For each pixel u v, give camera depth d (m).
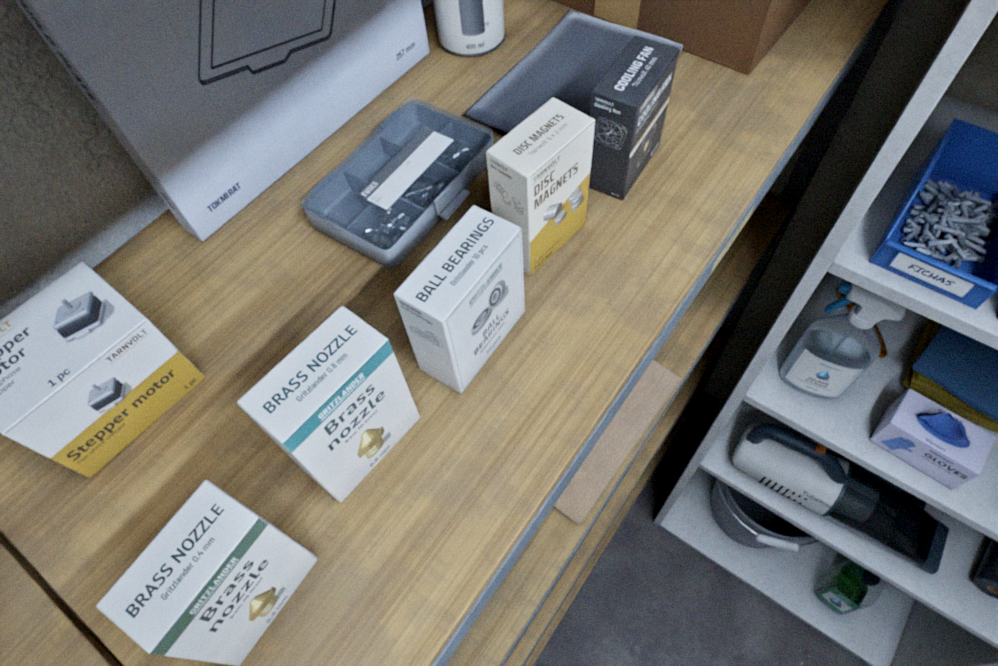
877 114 0.892
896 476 0.897
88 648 0.340
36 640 0.344
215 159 0.460
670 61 0.436
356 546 0.362
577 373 0.413
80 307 0.367
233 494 0.381
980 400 0.885
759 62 0.569
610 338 0.426
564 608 1.442
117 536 0.371
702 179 0.498
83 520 0.377
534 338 0.429
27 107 0.403
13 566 0.365
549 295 0.447
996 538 0.858
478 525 0.365
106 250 0.496
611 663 1.485
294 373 0.309
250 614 0.317
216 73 0.427
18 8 0.374
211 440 0.401
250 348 0.435
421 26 0.571
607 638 1.513
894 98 0.862
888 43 0.817
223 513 0.284
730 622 1.519
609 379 0.410
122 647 0.340
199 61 0.413
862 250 0.688
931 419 0.856
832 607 1.485
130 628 0.261
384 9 0.524
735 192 0.489
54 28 0.337
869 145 0.932
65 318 0.363
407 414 0.383
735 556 1.580
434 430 0.397
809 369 0.915
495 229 0.364
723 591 1.555
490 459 0.385
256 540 0.289
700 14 0.546
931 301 0.650
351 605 0.346
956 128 0.688
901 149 0.538
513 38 0.604
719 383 1.645
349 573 0.354
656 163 0.509
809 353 0.892
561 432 0.393
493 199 0.417
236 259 0.477
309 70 0.491
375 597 0.347
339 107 0.537
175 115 0.418
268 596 0.325
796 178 0.968
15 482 0.392
